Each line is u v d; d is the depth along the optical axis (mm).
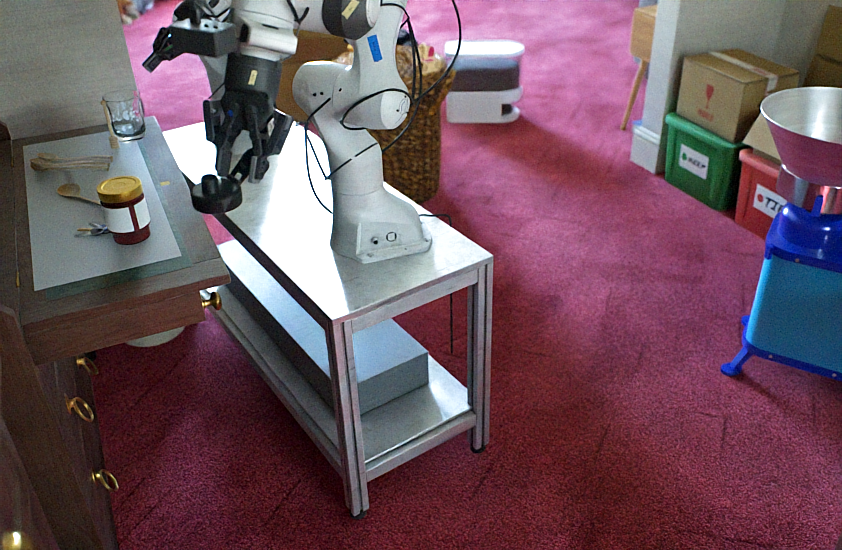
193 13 954
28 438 1267
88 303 1238
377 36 1478
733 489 1843
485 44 3721
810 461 1913
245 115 1087
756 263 2673
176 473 1917
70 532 1396
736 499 1818
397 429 1821
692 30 2997
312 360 1885
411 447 1787
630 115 3822
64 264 1336
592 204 3054
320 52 3622
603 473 1892
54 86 2118
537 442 1983
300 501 1837
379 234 1642
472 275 1647
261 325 2159
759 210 2777
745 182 2799
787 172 1913
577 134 3637
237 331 2170
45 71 2090
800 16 3090
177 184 1593
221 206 1081
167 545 1739
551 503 1818
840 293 1945
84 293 1262
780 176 1952
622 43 4814
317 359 1883
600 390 2144
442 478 1888
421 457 1947
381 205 1625
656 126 3201
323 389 1888
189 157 2106
